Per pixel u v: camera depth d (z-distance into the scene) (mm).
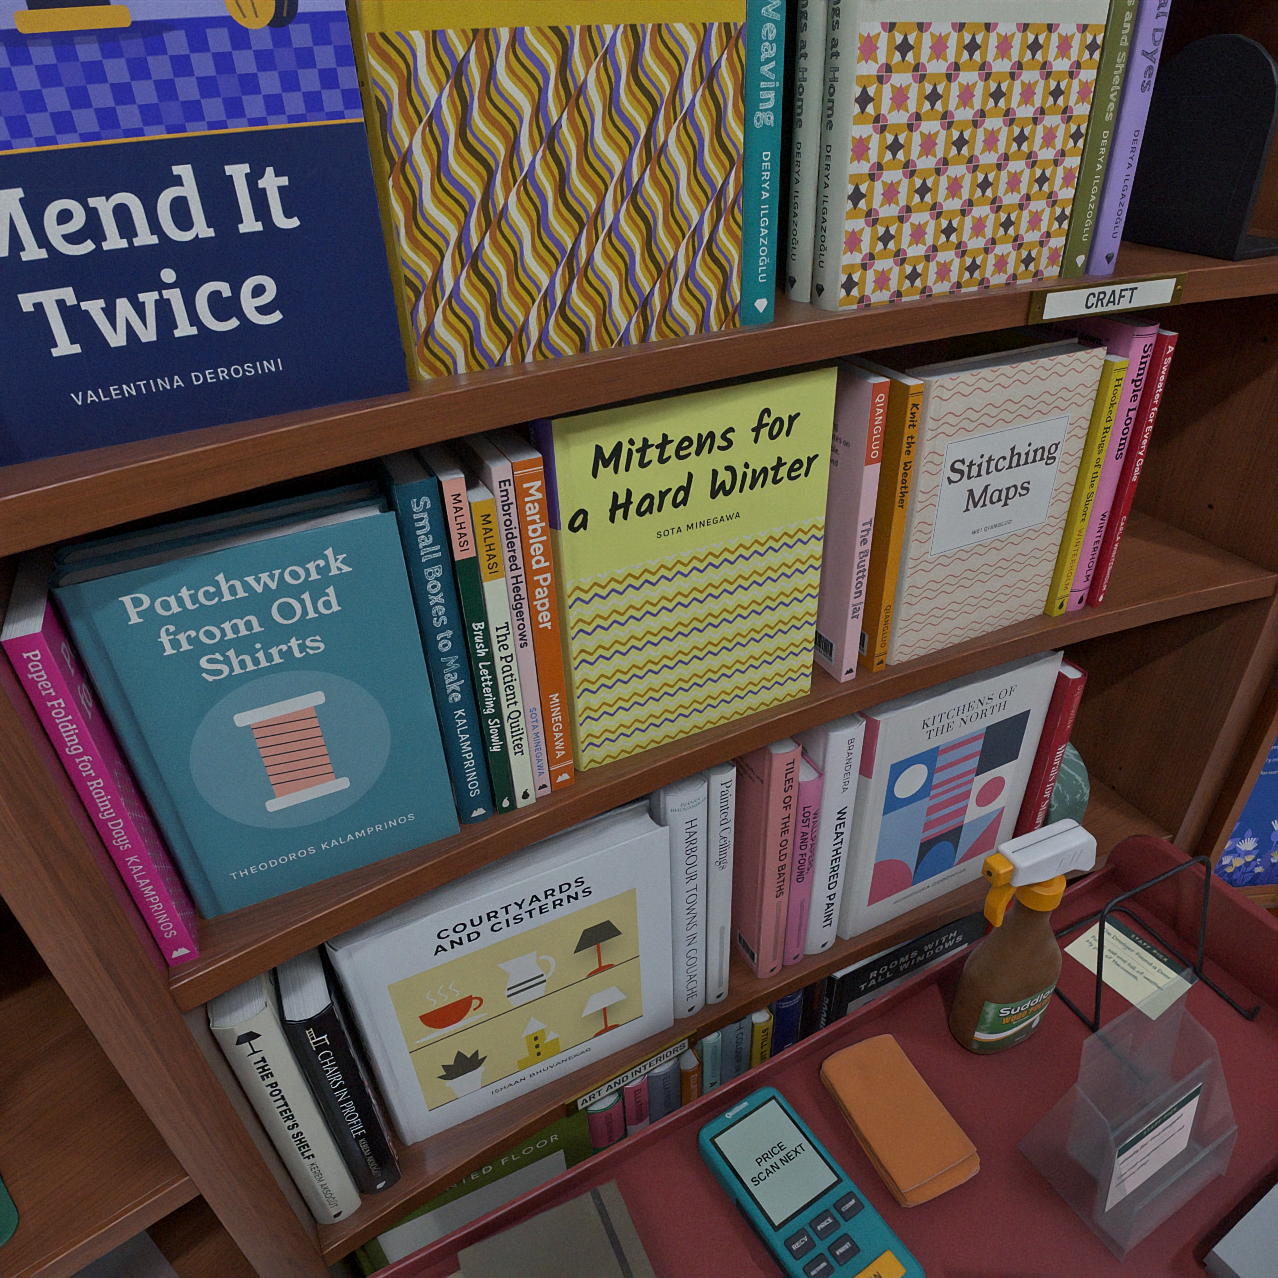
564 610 570
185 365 392
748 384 545
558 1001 761
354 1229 714
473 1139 775
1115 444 714
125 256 361
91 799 440
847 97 484
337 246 395
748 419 558
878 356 932
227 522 472
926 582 708
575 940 730
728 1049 948
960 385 620
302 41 352
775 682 689
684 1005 858
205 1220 842
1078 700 874
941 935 1034
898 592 704
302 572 461
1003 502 702
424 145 403
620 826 718
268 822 527
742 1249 603
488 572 514
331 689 502
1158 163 682
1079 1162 597
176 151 351
